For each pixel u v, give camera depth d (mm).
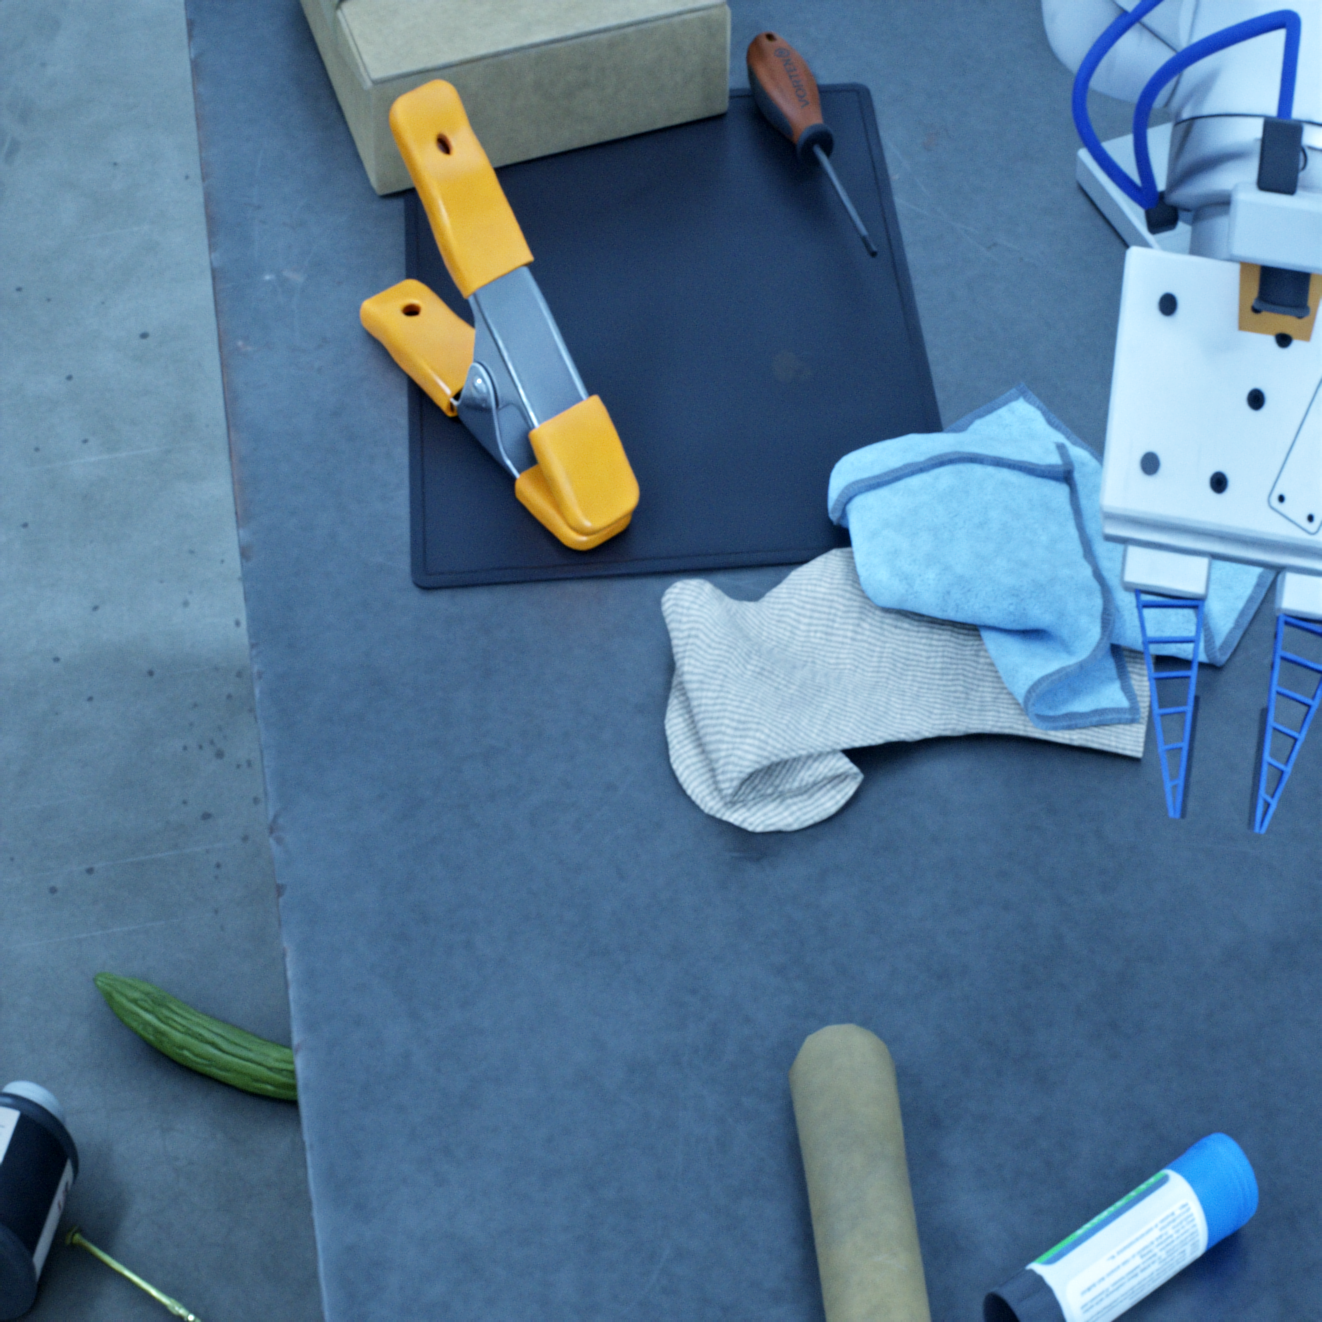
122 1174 2031
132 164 2847
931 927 979
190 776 2289
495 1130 925
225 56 1339
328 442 1152
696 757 1029
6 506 2508
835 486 1098
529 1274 888
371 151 1250
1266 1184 905
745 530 1111
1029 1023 951
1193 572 872
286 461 1145
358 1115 930
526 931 981
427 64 1232
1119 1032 947
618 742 1039
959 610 1058
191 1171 2032
